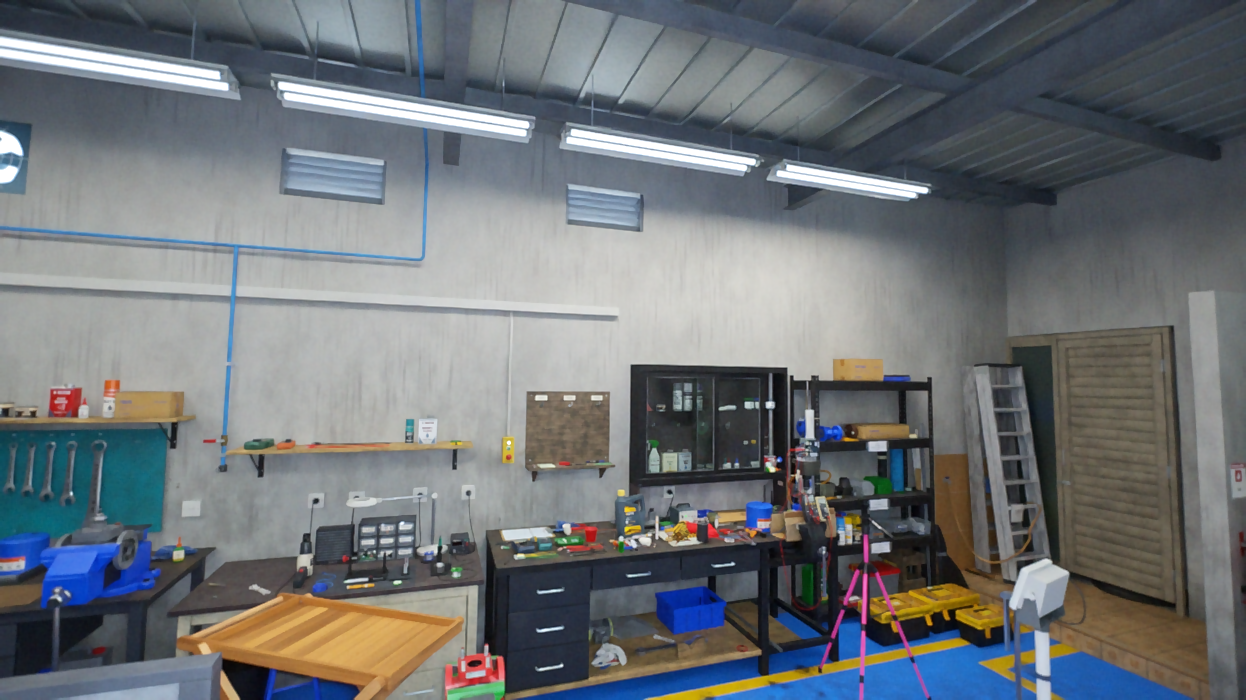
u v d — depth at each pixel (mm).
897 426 4428
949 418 4938
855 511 4533
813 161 4002
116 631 2902
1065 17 2527
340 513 3289
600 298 3916
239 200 3216
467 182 3658
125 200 3033
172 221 3100
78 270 2945
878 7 2510
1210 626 3060
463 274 3613
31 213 2893
